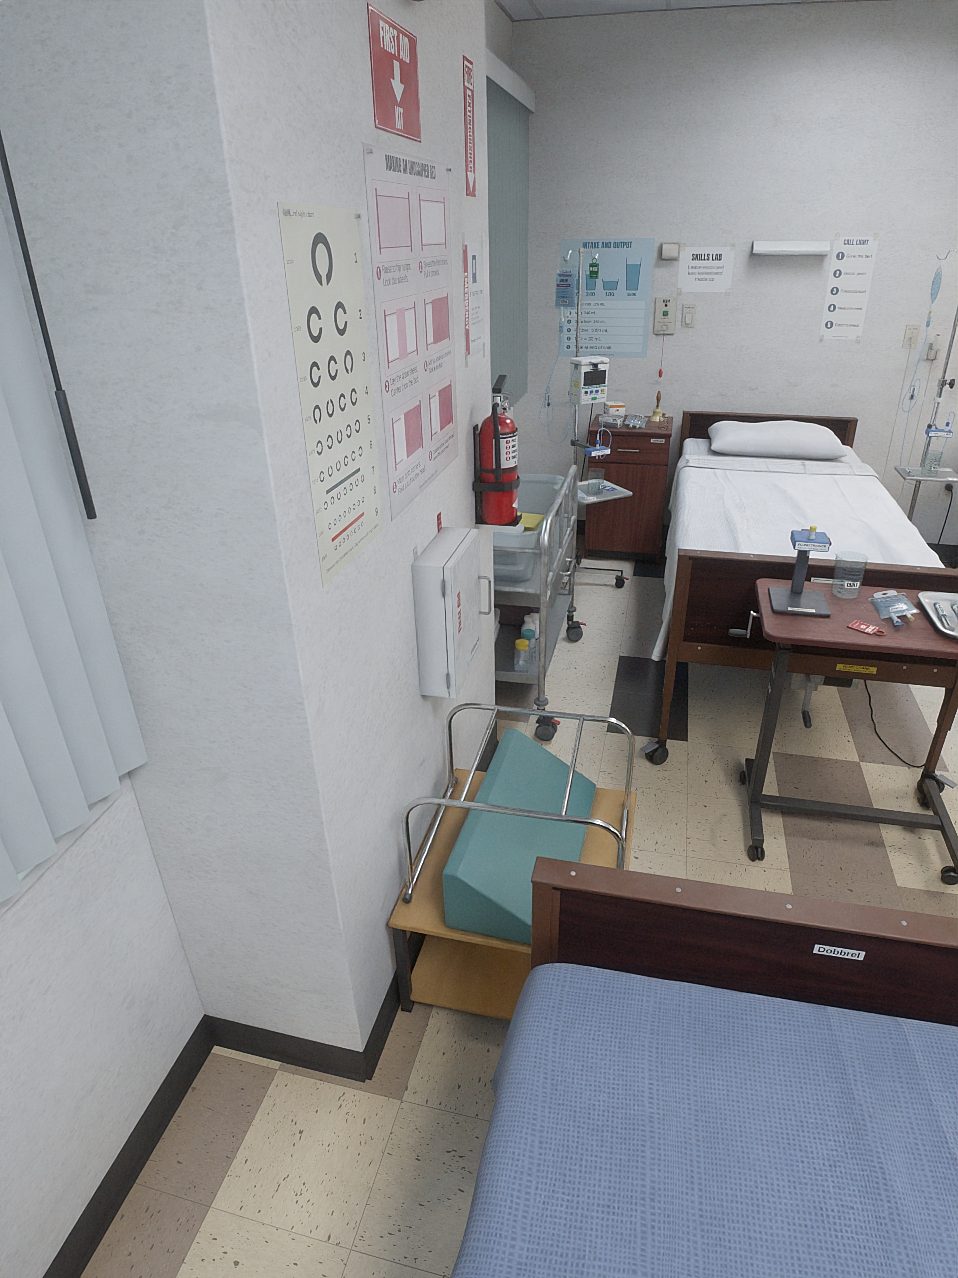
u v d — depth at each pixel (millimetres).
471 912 1641
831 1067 998
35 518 1046
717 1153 906
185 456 1062
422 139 1479
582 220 3956
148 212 913
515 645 2784
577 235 3996
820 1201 851
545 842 1814
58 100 874
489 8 3217
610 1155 907
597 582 4127
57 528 1106
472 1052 1759
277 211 985
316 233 1093
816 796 2534
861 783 2587
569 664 3352
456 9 1595
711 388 4193
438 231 1628
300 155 1026
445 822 1994
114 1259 1381
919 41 3270
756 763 2325
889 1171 876
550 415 4479
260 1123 1617
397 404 1491
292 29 967
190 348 985
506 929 1635
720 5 3368
